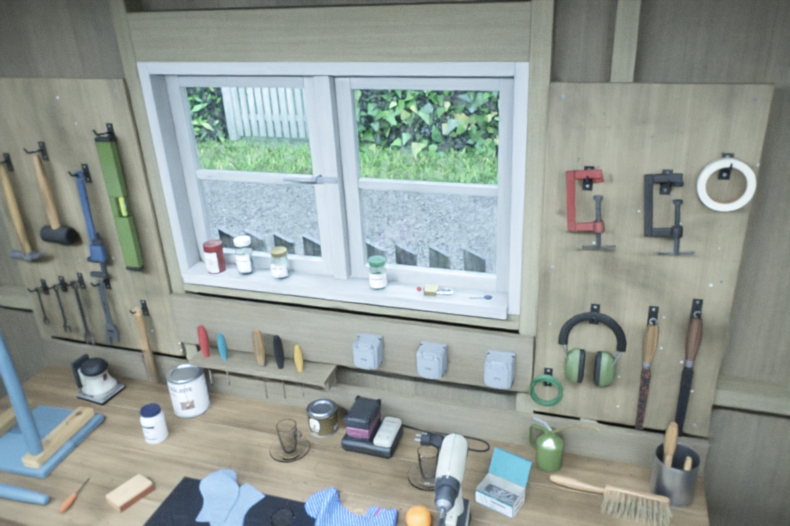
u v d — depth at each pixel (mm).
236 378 2052
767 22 1306
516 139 1486
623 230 1487
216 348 2033
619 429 1714
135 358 2156
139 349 2143
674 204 1388
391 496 1675
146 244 1941
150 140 1794
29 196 2004
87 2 1754
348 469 1770
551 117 1430
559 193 1496
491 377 1681
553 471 1724
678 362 1583
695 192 1405
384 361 1842
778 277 1508
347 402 1953
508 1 1386
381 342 1802
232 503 1669
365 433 1784
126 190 1849
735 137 1336
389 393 1900
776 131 1383
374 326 1802
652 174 1387
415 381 1957
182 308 1993
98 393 2078
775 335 1567
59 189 1954
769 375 1613
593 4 1386
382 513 1613
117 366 2200
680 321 1537
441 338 1751
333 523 1598
